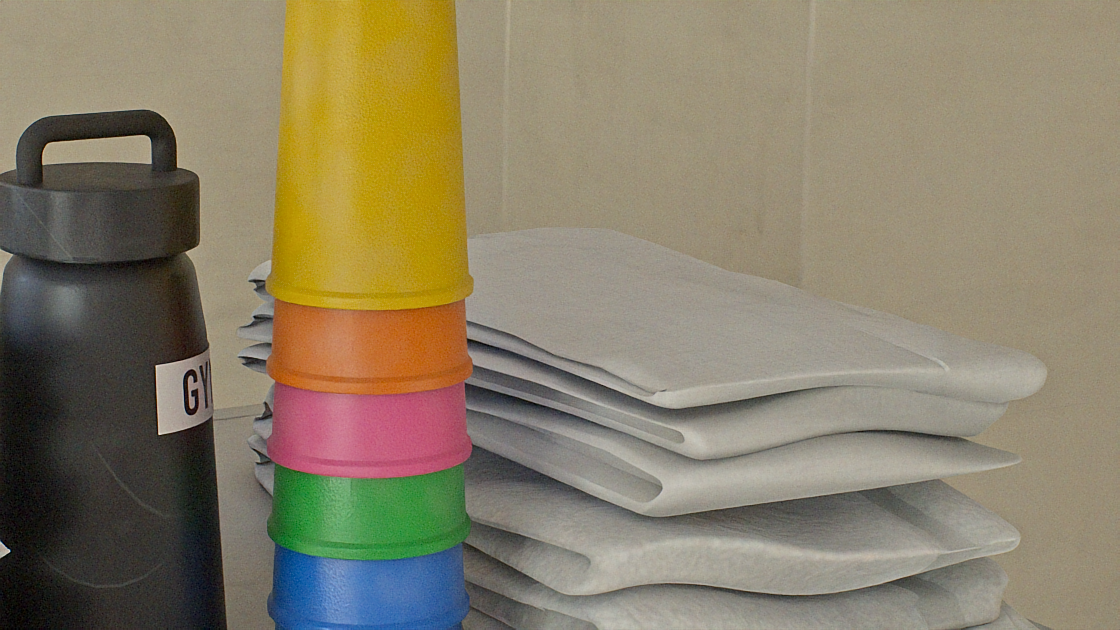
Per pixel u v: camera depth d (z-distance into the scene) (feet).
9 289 2.497
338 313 2.464
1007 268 5.572
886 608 2.810
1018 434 5.685
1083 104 5.606
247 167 5.893
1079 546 5.859
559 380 2.772
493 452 2.926
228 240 5.901
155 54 5.715
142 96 5.717
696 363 2.721
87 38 5.620
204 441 2.556
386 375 2.473
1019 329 5.626
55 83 5.598
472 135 6.209
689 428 2.633
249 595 2.937
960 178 5.448
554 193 6.090
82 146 5.660
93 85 5.648
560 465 2.794
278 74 5.892
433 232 2.472
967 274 5.511
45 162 5.620
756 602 2.727
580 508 2.739
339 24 2.418
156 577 2.513
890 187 5.345
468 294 2.526
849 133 5.257
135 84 5.702
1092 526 5.870
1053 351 5.696
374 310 2.461
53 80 5.595
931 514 2.864
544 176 6.123
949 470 2.833
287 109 2.473
